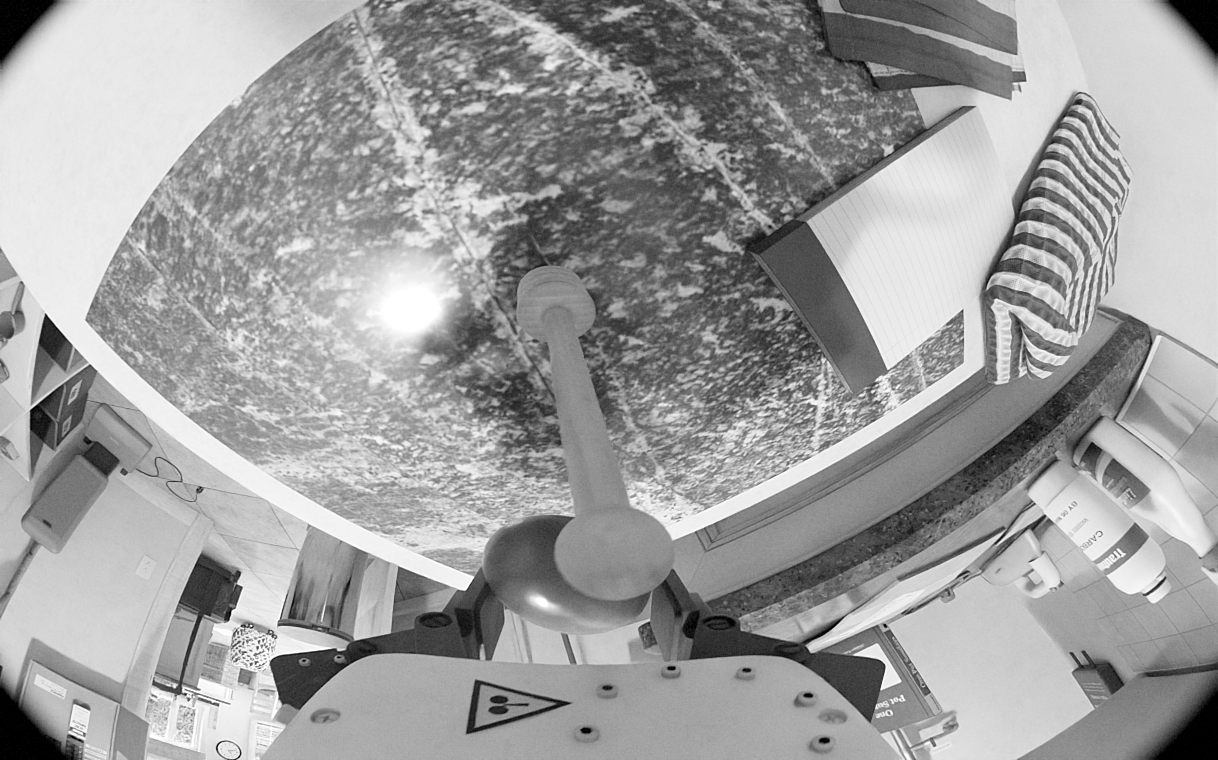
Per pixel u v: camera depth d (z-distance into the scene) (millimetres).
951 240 132
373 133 86
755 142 108
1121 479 175
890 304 147
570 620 106
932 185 116
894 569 240
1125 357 191
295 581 1021
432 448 157
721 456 192
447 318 127
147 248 81
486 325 131
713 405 171
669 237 124
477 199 106
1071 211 107
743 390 169
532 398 151
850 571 238
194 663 1250
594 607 107
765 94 98
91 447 758
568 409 61
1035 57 78
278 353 119
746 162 112
